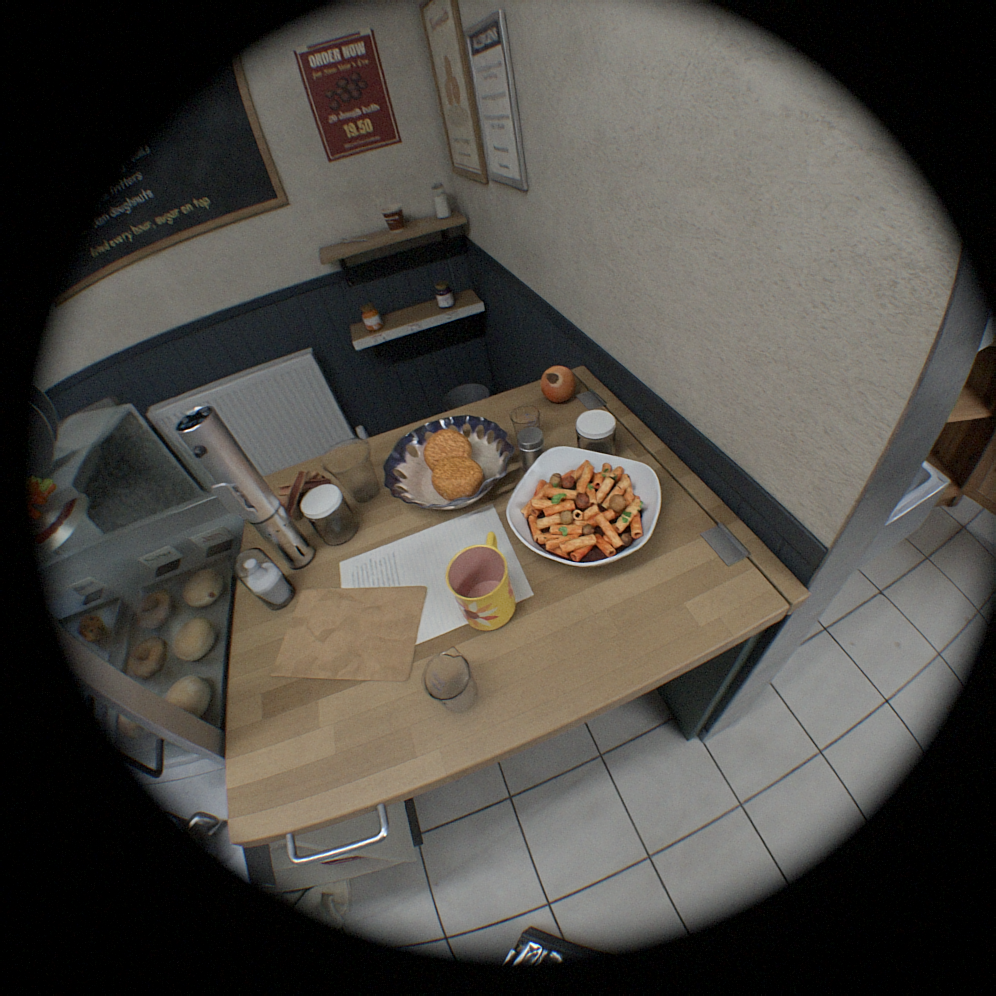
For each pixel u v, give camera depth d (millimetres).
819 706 1230
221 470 591
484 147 1203
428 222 1715
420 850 1117
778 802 1067
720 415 679
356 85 1411
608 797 1162
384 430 2369
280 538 706
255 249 1627
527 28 748
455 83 1233
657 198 627
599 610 631
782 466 584
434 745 526
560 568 692
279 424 2026
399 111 1518
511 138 1016
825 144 356
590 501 694
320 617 685
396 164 1633
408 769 508
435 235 1859
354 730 550
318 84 1362
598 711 543
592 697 545
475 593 666
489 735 528
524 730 527
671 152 559
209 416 555
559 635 612
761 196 455
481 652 610
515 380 1939
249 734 557
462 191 1658
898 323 362
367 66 1382
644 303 770
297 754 533
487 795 1209
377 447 993
